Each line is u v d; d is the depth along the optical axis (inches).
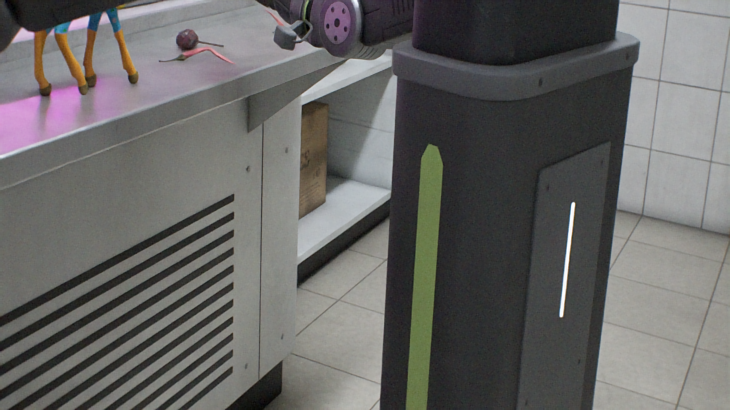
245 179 70.13
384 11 41.32
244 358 74.11
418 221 26.42
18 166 36.32
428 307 26.72
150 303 61.76
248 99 68.80
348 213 109.46
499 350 26.62
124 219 58.11
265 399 79.54
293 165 76.45
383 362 28.65
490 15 24.58
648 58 123.07
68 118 40.35
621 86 29.29
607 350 92.76
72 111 41.33
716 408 84.29
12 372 51.48
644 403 84.27
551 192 26.87
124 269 58.87
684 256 115.78
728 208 122.45
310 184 107.84
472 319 26.08
